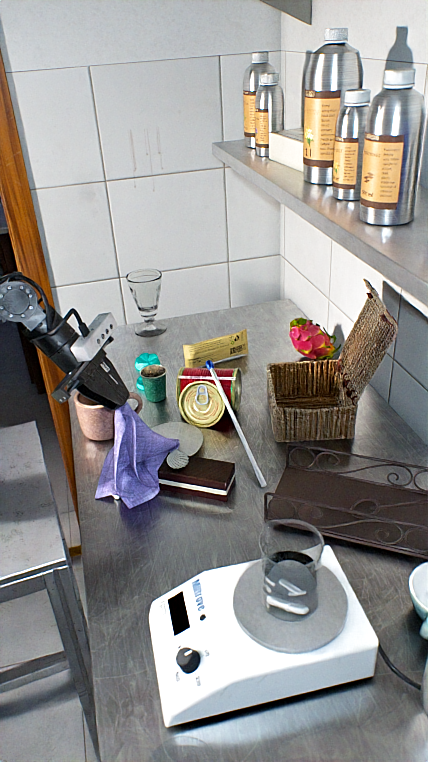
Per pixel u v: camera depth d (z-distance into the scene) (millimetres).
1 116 1330
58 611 977
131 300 1629
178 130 1442
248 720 674
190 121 1439
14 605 1925
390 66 979
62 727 1581
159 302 1652
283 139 1111
